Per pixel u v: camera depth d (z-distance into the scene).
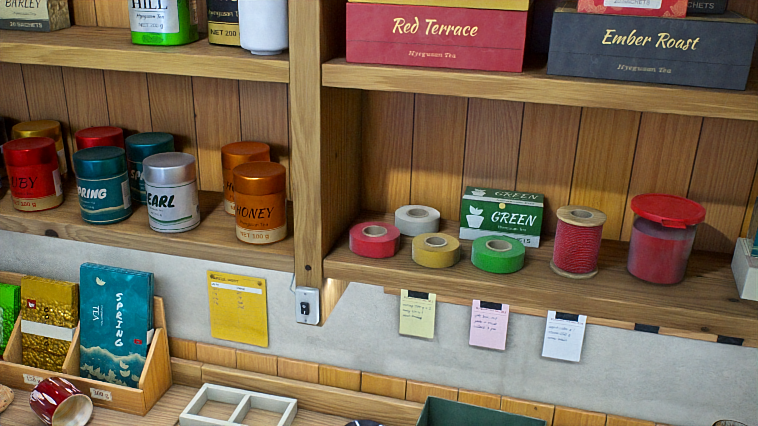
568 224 0.978
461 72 0.883
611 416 1.257
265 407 1.402
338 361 1.383
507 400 1.299
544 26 1.034
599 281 0.989
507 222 1.089
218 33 1.033
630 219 1.109
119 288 1.378
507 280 0.986
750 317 0.902
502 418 1.236
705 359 1.177
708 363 1.178
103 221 1.135
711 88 0.827
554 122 1.083
